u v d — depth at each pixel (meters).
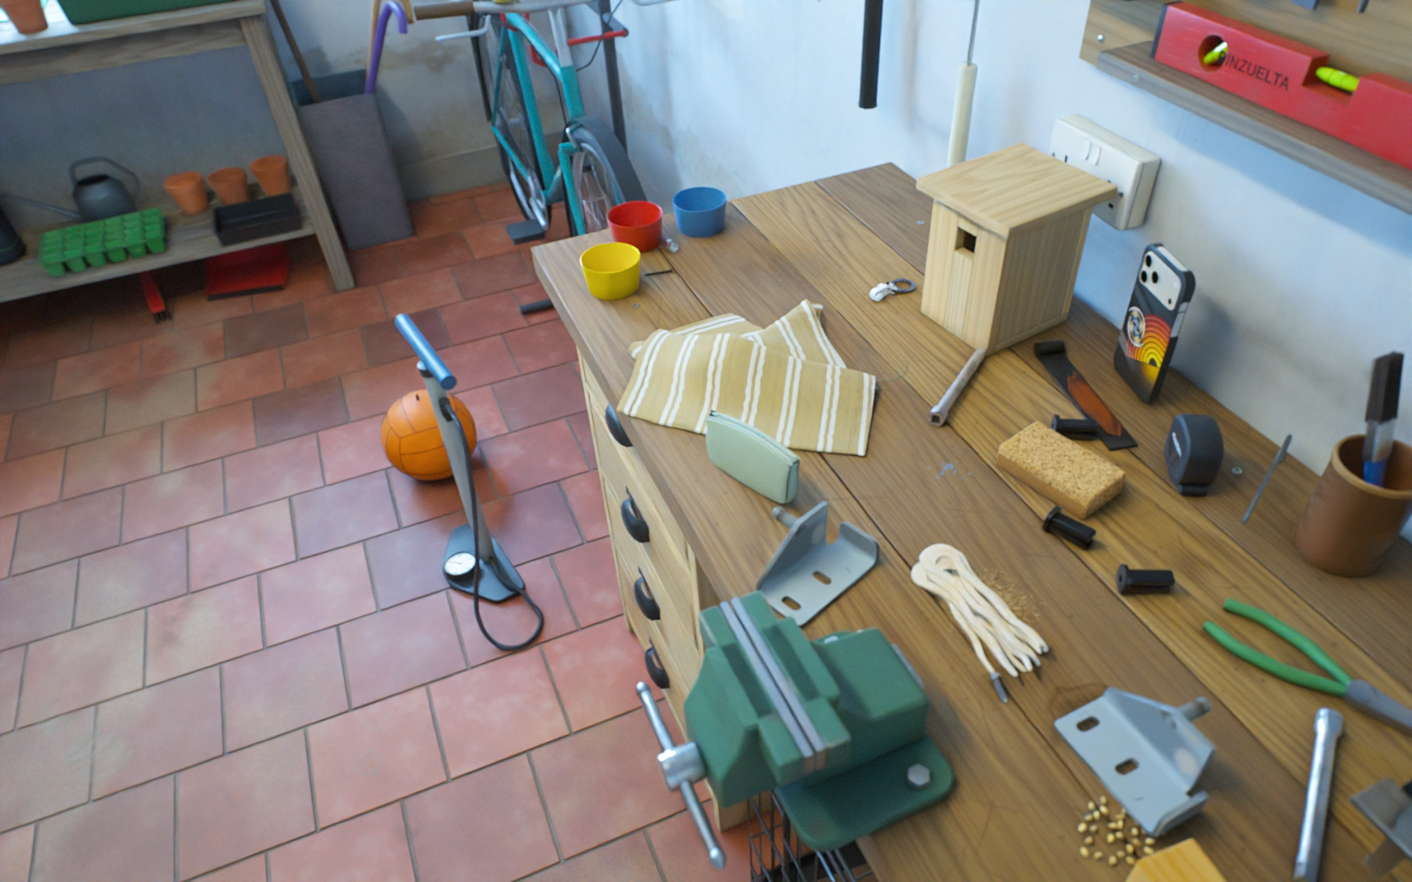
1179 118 1.021
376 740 1.790
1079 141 1.119
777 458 0.927
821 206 1.449
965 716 0.780
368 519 2.235
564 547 2.142
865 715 0.696
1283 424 1.016
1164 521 0.932
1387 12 0.775
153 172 3.083
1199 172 1.018
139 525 2.253
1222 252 1.025
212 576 2.121
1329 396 0.956
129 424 2.545
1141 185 1.069
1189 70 0.922
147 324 2.913
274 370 2.703
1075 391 1.082
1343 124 0.797
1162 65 0.945
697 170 2.485
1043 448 0.977
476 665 1.911
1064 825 0.707
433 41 3.176
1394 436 0.903
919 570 0.878
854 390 1.088
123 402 2.620
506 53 2.651
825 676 0.667
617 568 1.825
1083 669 0.809
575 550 2.134
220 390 2.643
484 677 1.887
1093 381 1.102
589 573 2.080
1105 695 0.771
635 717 1.804
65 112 2.888
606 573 2.078
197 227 2.908
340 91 3.093
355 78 3.088
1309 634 0.825
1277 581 0.871
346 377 2.664
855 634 0.759
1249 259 0.996
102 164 3.010
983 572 0.894
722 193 1.402
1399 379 0.816
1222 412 1.051
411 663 1.920
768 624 0.703
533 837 1.634
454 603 2.033
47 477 2.397
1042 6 1.159
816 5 1.660
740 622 0.713
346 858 1.620
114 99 2.920
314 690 1.881
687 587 1.250
